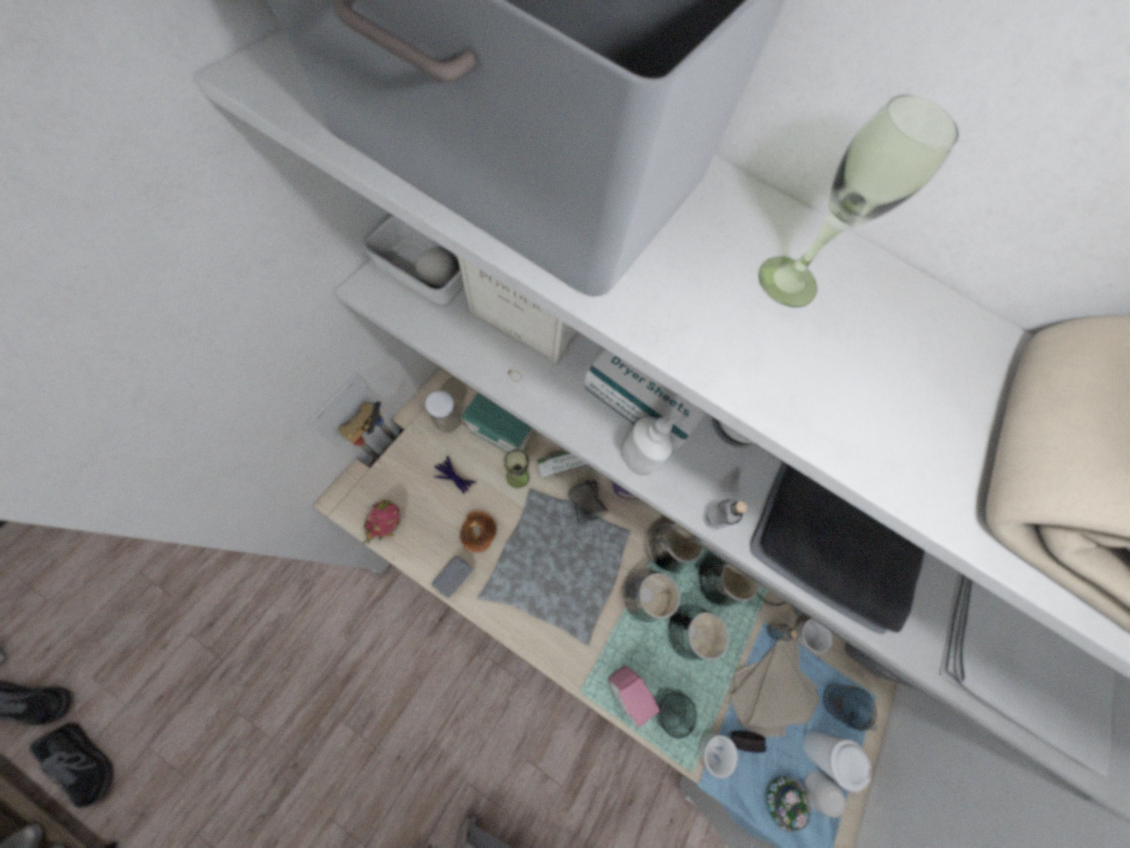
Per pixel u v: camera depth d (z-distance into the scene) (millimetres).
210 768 1565
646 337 397
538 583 1078
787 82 415
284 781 1580
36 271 420
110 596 1708
